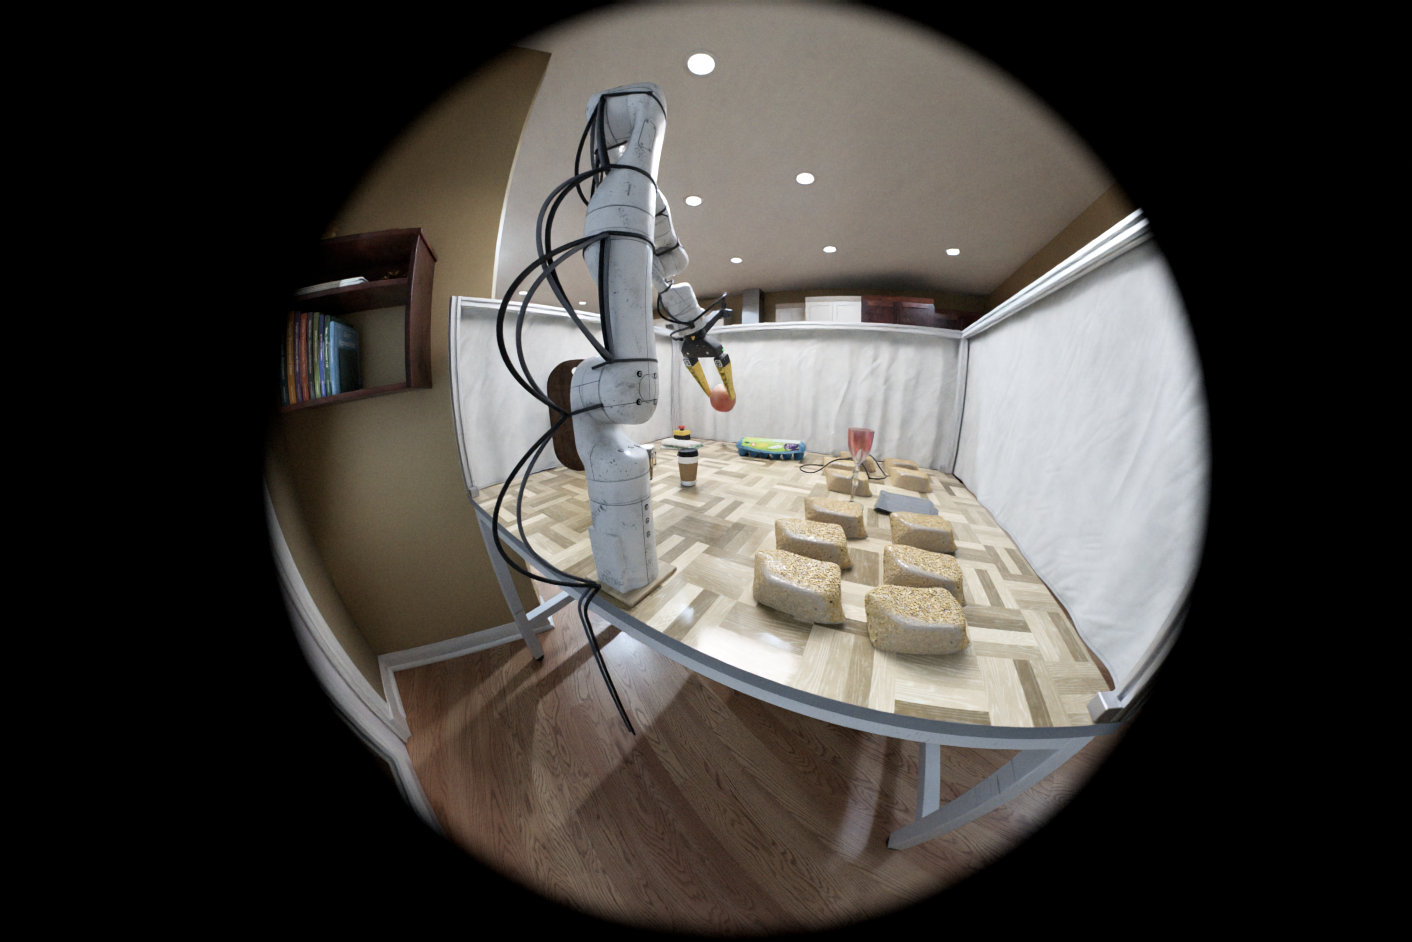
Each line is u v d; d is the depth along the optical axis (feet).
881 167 4.009
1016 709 0.528
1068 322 1.016
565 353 3.124
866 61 1.582
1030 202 3.141
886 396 3.740
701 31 1.332
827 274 10.994
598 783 1.590
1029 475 1.558
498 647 2.856
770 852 1.113
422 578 2.201
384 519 1.840
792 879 0.861
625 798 1.506
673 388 5.161
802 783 1.747
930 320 9.325
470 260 1.974
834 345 3.895
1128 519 0.574
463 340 1.964
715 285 13.355
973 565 1.420
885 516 2.179
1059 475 1.162
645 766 1.866
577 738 2.003
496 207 1.925
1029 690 0.572
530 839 0.854
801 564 1.292
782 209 6.396
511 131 1.564
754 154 4.205
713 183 5.290
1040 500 1.350
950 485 2.936
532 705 2.221
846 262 9.487
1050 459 1.287
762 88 2.434
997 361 2.182
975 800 0.630
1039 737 0.423
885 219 6.051
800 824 1.348
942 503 2.414
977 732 0.540
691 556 1.635
